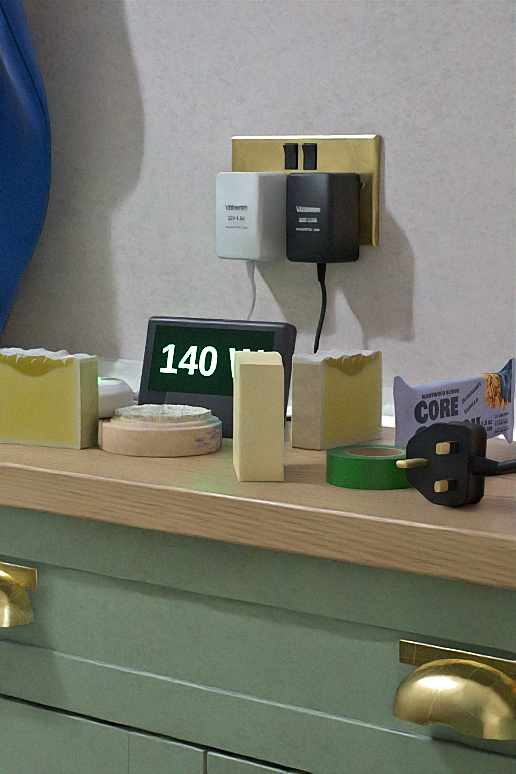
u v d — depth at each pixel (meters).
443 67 1.441
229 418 1.411
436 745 1.107
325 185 1.469
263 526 1.151
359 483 1.188
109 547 1.260
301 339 1.550
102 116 1.668
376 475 1.186
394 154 1.477
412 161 1.467
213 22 1.579
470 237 1.439
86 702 1.287
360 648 1.142
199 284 1.614
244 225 1.523
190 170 1.609
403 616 1.114
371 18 1.479
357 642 1.143
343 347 1.524
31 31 1.713
